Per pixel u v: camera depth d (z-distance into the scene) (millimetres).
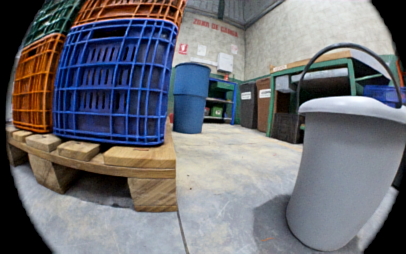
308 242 83
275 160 569
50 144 99
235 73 2882
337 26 590
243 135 1313
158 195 195
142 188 182
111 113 192
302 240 96
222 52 2689
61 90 129
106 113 191
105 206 156
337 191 78
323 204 93
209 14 2409
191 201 256
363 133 57
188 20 2263
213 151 684
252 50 2604
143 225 151
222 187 332
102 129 195
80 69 147
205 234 158
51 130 135
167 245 120
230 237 151
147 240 119
